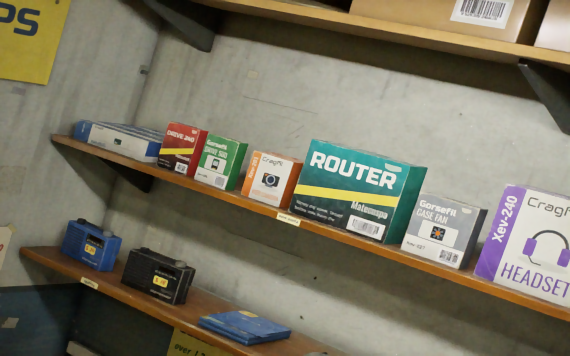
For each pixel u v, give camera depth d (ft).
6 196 7.977
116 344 8.682
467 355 6.639
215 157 7.072
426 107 6.964
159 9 7.636
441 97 6.897
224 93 8.122
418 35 5.668
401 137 7.070
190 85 8.361
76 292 8.950
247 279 7.837
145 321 8.487
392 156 7.105
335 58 7.469
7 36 7.417
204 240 8.142
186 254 8.253
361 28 6.151
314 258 7.457
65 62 7.956
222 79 8.146
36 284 8.551
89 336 8.899
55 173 8.279
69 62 7.986
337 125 7.415
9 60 7.504
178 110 8.425
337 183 6.412
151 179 8.507
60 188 8.378
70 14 7.828
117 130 7.773
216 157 7.065
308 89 7.603
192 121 8.318
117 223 8.782
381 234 6.196
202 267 8.135
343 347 7.244
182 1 7.789
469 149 6.738
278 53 7.807
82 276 7.689
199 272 8.151
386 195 6.192
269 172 6.804
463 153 6.763
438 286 6.808
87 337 8.915
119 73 8.428
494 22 5.461
